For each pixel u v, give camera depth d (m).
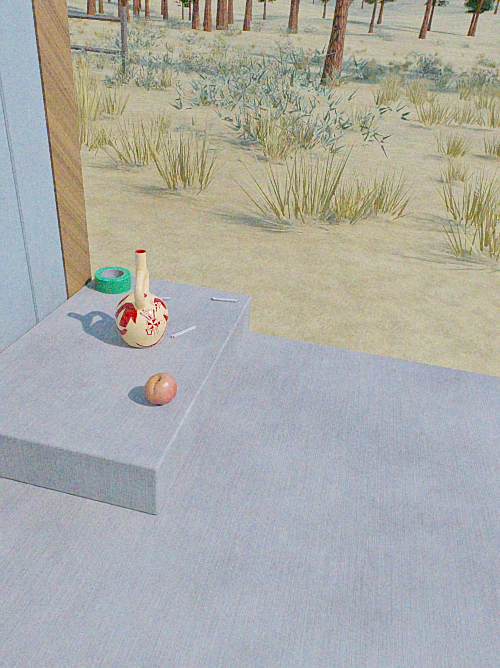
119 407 1.262
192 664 0.908
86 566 1.054
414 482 1.328
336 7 11.891
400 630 0.990
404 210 3.326
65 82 1.502
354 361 1.807
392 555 1.133
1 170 1.305
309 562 1.102
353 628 0.986
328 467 1.351
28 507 1.169
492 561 1.140
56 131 1.502
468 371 1.807
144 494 1.146
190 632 0.956
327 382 1.684
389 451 1.422
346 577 1.078
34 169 1.434
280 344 1.867
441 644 0.972
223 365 1.580
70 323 1.588
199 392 1.345
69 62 1.503
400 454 1.415
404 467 1.372
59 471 1.174
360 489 1.293
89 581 1.027
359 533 1.177
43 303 1.597
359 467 1.359
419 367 1.805
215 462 1.335
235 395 1.586
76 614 0.968
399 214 3.302
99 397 1.289
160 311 1.457
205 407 1.441
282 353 1.816
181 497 1.227
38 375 1.348
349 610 1.016
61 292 1.687
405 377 1.744
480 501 1.289
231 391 1.602
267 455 1.372
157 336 1.479
